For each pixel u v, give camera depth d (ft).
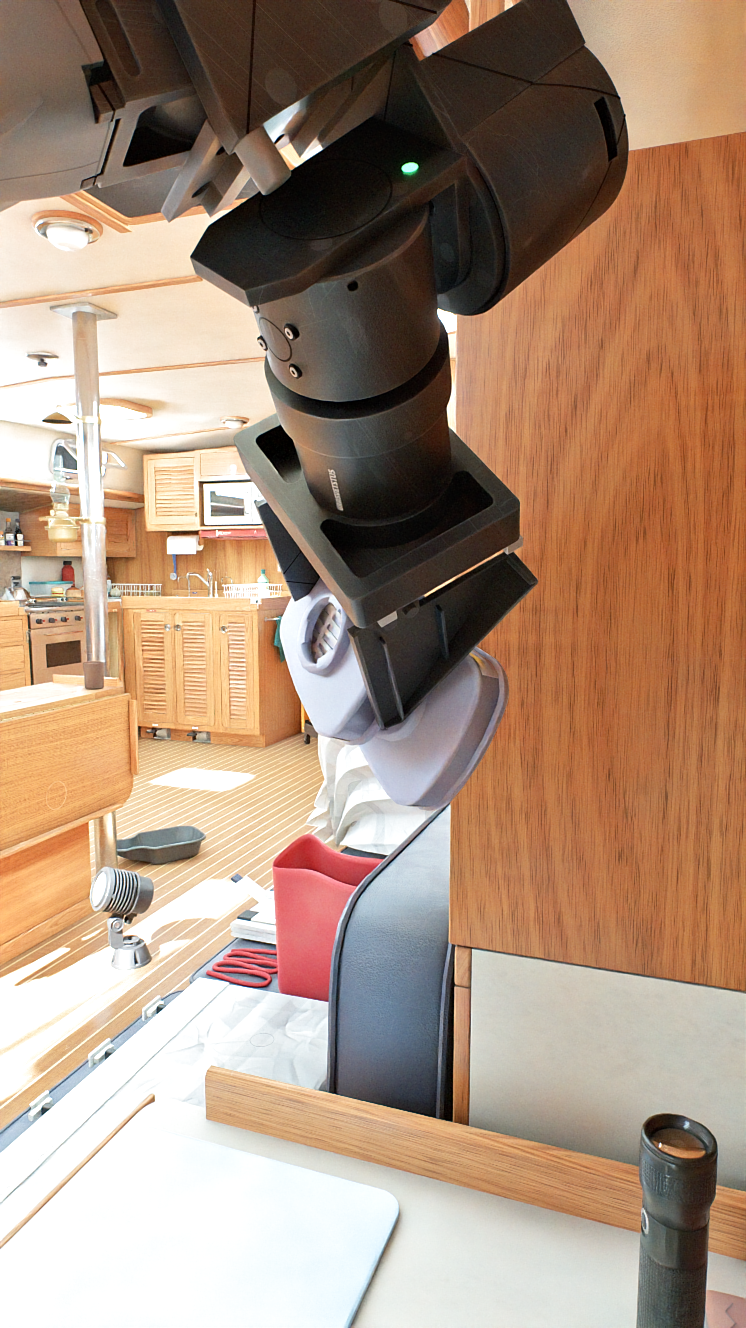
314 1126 1.811
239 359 10.972
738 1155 1.614
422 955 1.848
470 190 0.779
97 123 0.658
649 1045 1.649
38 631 15.547
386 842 6.165
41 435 15.540
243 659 16.799
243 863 10.418
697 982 1.604
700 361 1.478
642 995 1.643
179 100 0.721
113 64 0.634
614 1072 1.680
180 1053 3.546
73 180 0.742
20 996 7.192
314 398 0.841
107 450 17.057
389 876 2.090
